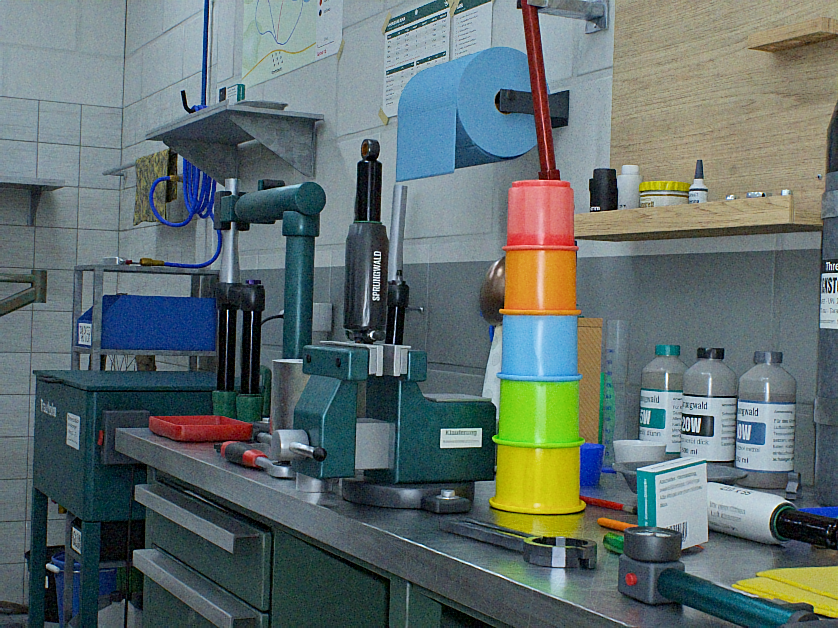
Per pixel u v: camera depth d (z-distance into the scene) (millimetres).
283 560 1644
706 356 1730
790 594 962
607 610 923
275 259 3417
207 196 3763
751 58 1744
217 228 2475
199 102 4038
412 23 2733
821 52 1630
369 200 1391
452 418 1408
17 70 4700
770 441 1619
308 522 1387
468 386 2486
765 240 1770
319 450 1287
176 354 3670
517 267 1371
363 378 1338
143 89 4624
